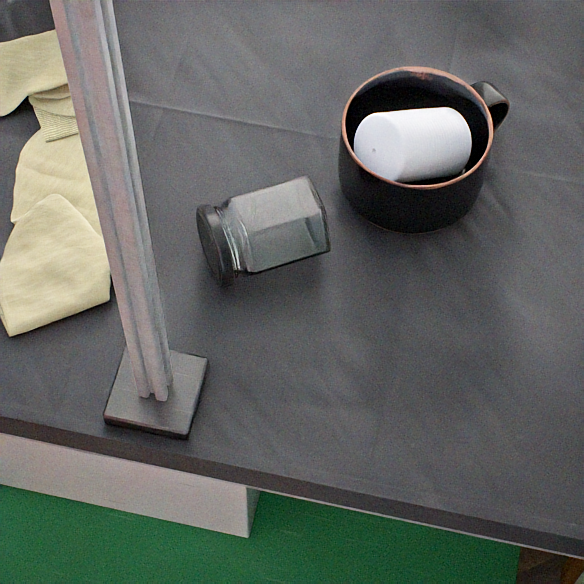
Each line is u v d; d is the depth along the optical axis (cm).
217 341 84.4
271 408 81.8
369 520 133.9
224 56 98.2
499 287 87.1
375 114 85.2
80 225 87.5
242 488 119.6
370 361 83.8
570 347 84.6
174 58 98.0
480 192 91.5
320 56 98.4
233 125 94.5
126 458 82.9
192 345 84.2
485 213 90.5
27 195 90.4
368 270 87.7
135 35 99.2
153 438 80.5
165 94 96.0
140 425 79.9
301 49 98.7
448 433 81.0
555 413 81.9
